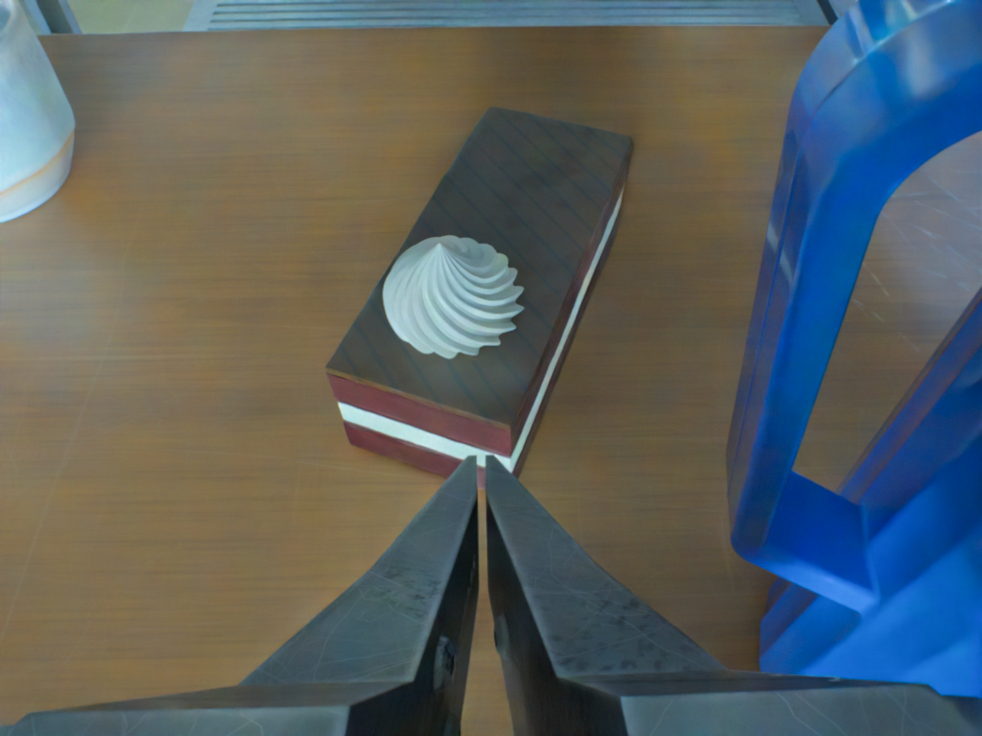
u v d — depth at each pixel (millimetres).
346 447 227
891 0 57
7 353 247
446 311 182
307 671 71
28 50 255
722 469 223
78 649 192
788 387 77
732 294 263
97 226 281
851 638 132
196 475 221
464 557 99
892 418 137
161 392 238
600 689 56
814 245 61
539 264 214
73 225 282
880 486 125
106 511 214
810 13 688
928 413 110
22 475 221
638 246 276
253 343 249
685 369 244
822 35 359
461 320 182
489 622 197
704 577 204
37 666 189
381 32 358
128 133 314
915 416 118
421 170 300
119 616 197
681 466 224
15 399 236
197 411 234
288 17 679
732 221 284
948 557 101
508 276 191
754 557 113
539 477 221
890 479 121
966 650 101
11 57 246
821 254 62
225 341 250
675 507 216
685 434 230
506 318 191
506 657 99
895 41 55
